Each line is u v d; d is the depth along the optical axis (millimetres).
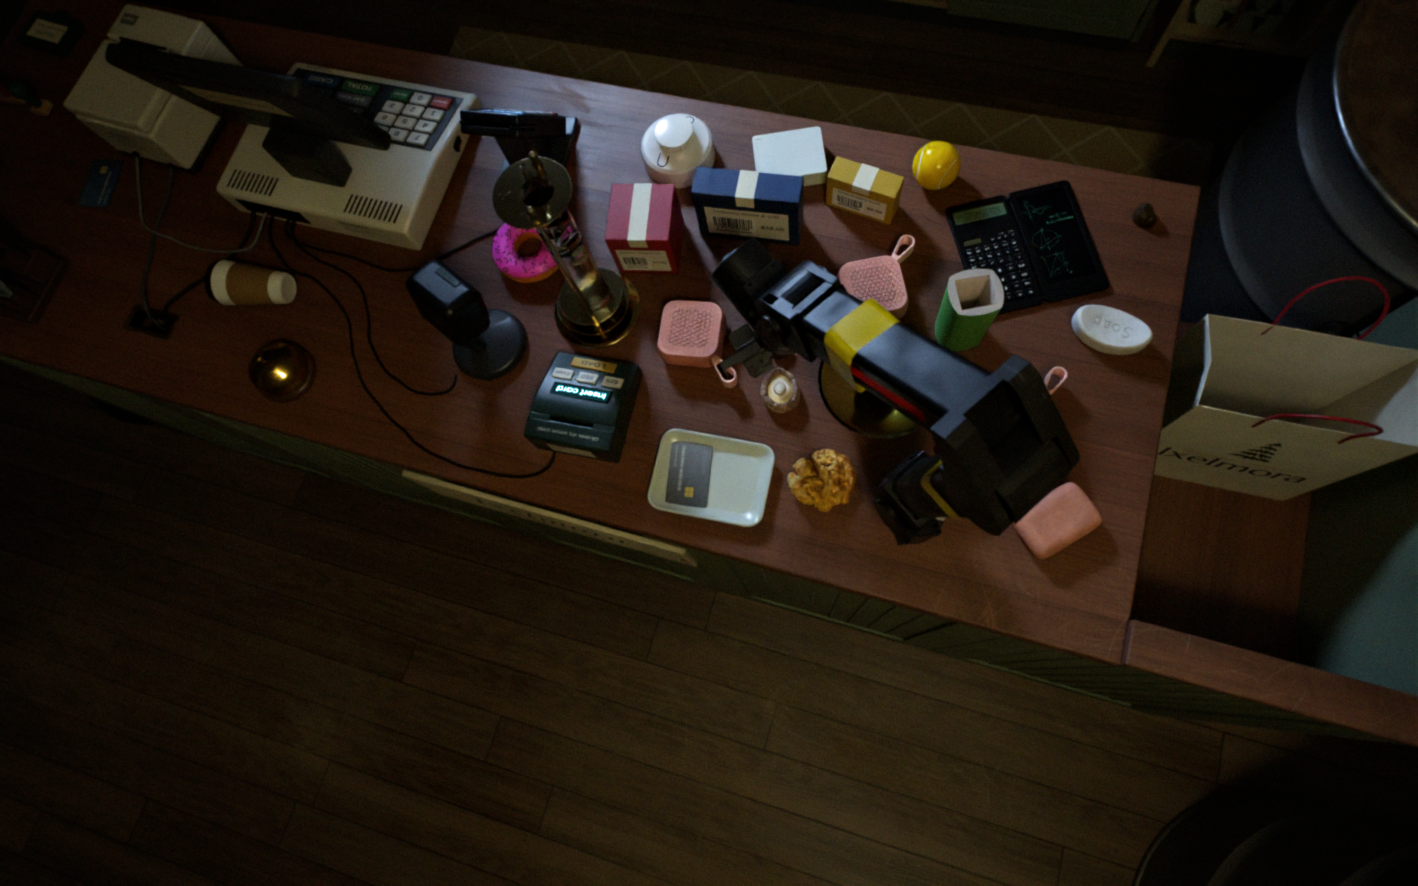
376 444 1083
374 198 1128
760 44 2315
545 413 1002
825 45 2290
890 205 1046
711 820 1756
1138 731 1712
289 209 1150
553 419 1011
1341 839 1270
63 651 2031
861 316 662
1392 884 1090
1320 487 1219
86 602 2062
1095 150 2101
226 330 1160
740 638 1857
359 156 1151
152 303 1187
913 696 1781
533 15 2437
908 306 1054
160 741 1939
